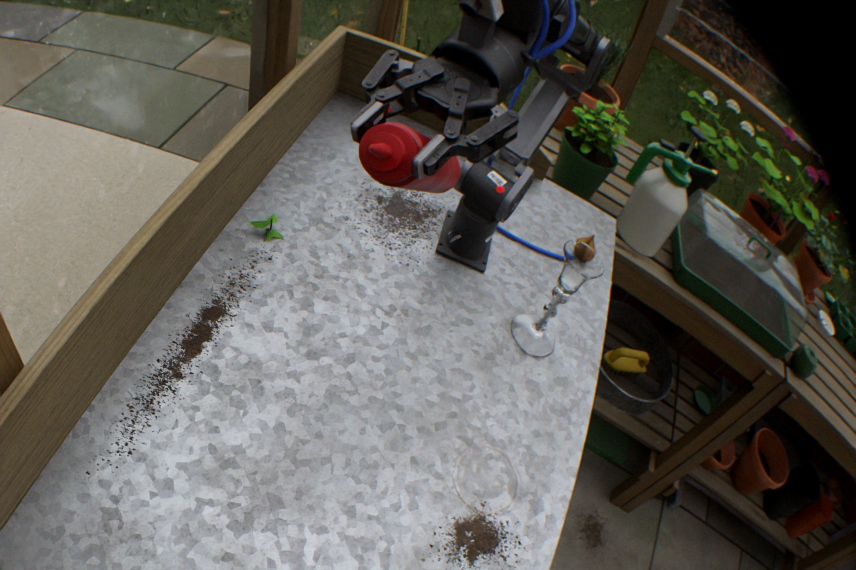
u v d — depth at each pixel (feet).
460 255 2.715
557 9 1.318
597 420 5.455
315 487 2.271
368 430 2.365
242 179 2.718
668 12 2.662
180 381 2.470
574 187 3.257
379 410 2.402
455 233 2.649
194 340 2.547
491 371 2.475
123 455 2.339
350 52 3.054
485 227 2.505
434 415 2.388
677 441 4.136
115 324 2.298
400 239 2.794
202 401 2.430
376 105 1.456
